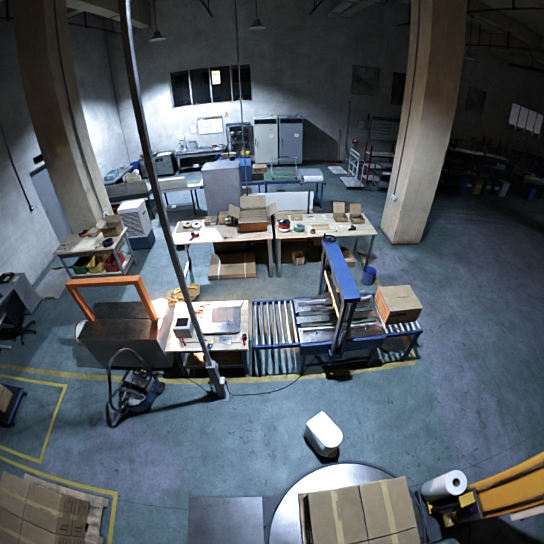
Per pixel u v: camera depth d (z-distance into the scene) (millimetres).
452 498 1605
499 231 6017
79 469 2189
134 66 973
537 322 3552
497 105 8277
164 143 9314
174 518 1945
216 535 1825
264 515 1972
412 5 2944
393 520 1431
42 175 5068
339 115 9031
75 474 2132
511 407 2539
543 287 4230
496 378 2913
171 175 9458
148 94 8041
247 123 8631
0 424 2360
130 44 893
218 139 9427
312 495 1662
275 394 3072
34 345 3507
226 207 4707
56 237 5582
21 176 4235
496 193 8012
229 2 6245
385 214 5659
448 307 4022
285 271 4869
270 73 7977
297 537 1786
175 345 2871
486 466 2063
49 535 1173
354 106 8802
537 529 1220
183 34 6825
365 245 5472
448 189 8212
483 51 6829
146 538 1739
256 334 2964
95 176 4568
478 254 5182
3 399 2415
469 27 6274
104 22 5997
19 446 2208
